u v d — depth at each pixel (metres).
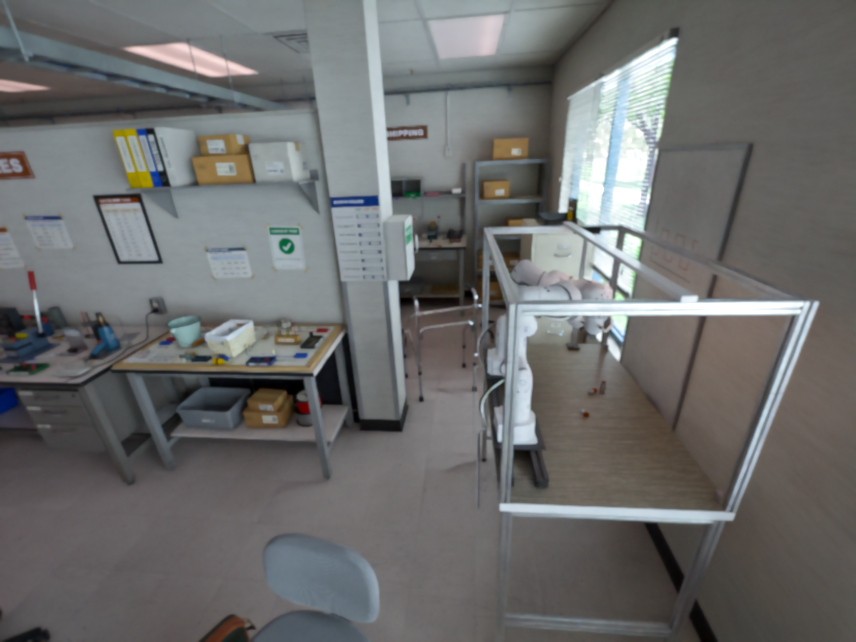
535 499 1.182
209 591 1.784
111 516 2.197
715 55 1.457
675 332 1.713
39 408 2.199
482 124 4.498
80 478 2.483
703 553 1.200
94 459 2.642
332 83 1.929
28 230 2.543
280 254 2.423
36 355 2.353
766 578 1.204
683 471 1.259
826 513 1.003
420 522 2.074
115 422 2.349
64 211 2.461
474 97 4.396
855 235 0.929
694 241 1.570
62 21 2.395
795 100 1.100
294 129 2.118
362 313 2.431
